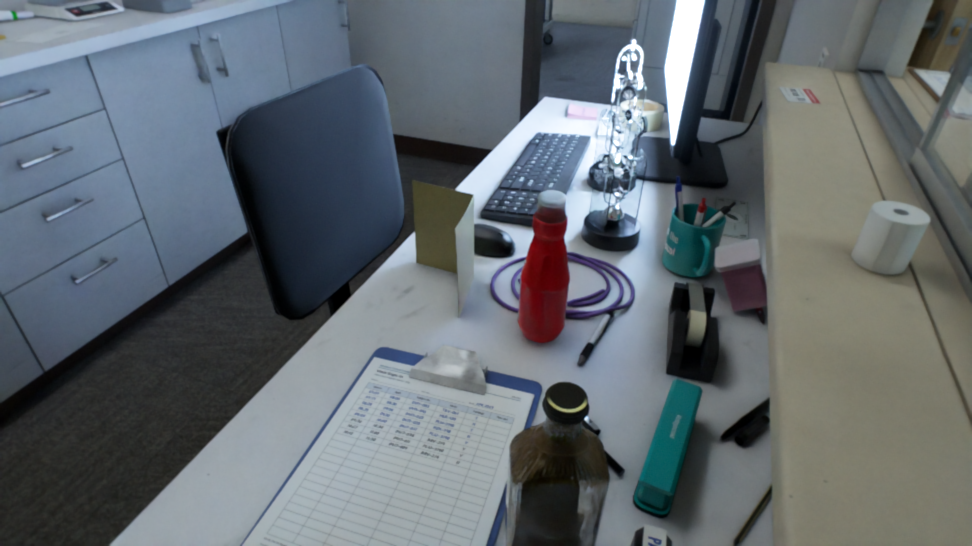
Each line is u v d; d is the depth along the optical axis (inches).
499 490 23.67
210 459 25.08
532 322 30.54
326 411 27.39
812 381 17.61
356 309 33.83
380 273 36.92
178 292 83.89
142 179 70.87
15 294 59.83
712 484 24.28
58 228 62.53
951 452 15.47
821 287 21.68
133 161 69.20
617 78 44.48
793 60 71.67
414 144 124.66
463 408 27.29
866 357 18.52
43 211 60.67
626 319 33.30
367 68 44.91
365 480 23.99
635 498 23.40
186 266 80.30
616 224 39.79
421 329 32.40
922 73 45.03
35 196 59.87
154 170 72.19
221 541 22.01
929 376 17.84
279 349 74.03
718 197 46.08
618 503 23.50
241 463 24.93
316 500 23.18
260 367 71.30
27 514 54.72
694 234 34.98
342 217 42.98
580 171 50.00
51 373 68.65
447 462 24.77
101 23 65.83
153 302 80.27
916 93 41.65
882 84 42.54
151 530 22.35
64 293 64.72
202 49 72.94
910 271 22.69
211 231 83.23
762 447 25.89
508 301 34.61
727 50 133.82
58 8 66.72
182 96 73.70
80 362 71.73
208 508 23.15
